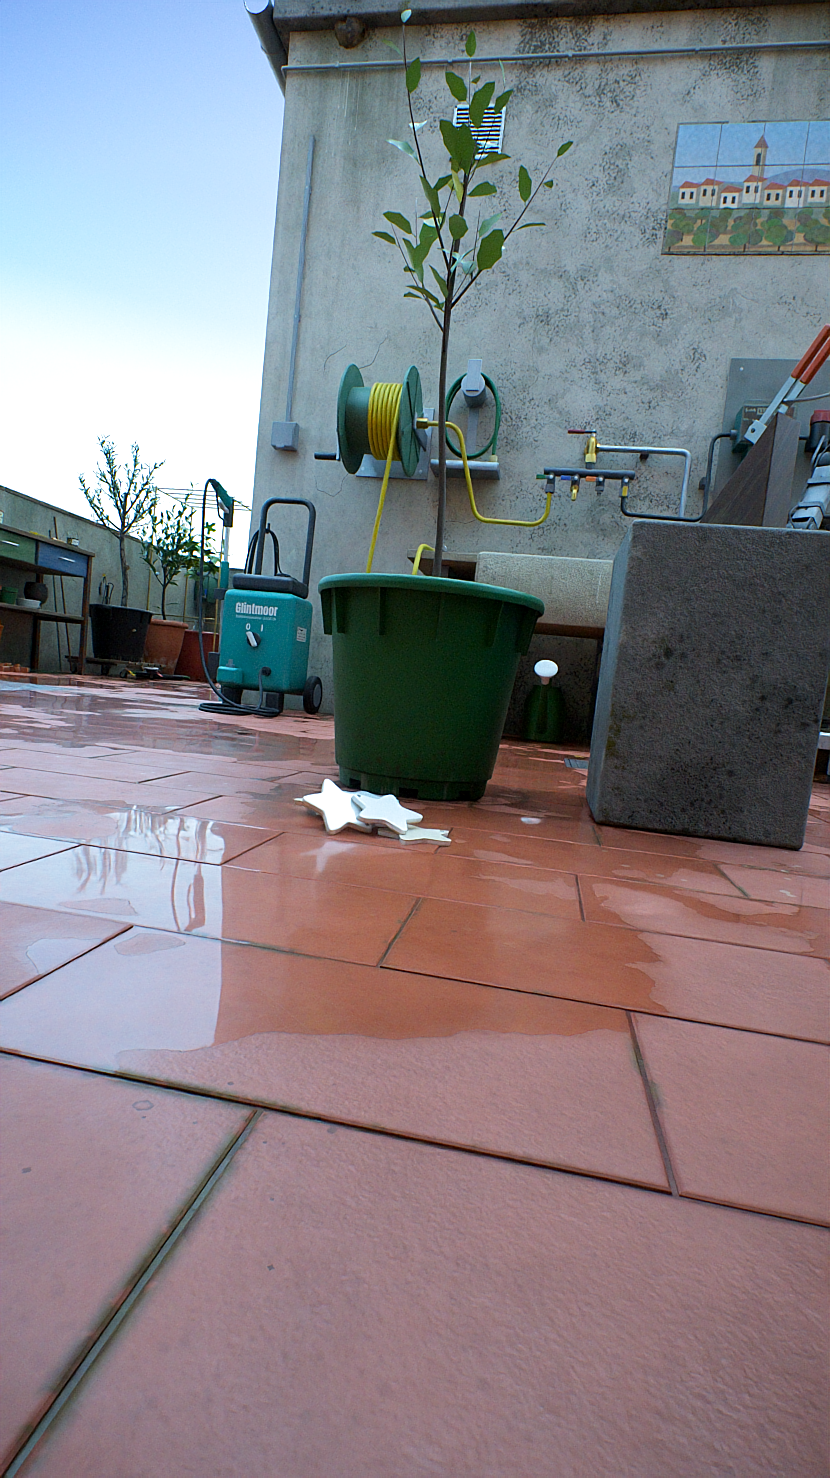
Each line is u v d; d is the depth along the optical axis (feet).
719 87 8.624
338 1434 0.504
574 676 9.354
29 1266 0.615
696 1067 1.081
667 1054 1.113
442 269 9.331
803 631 2.931
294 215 9.625
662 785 3.066
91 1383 0.522
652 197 8.830
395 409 8.377
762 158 8.581
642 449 8.855
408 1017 1.145
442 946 1.470
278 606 8.547
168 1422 0.501
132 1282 0.611
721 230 8.708
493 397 9.319
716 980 1.441
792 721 2.959
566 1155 0.837
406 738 3.225
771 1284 0.679
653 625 3.032
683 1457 0.513
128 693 9.727
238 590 8.668
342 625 3.317
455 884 1.949
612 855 2.524
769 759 2.984
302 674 9.092
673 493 9.003
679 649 3.020
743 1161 0.863
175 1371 0.537
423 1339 0.585
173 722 6.009
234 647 8.677
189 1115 0.843
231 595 8.645
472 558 8.205
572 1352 0.587
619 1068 1.052
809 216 8.531
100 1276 0.612
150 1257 0.638
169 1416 0.505
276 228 9.679
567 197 9.010
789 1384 0.578
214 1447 0.488
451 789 3.333
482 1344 0.585
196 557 19.316
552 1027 1.162
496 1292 0.638
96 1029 1.011
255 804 2.787
